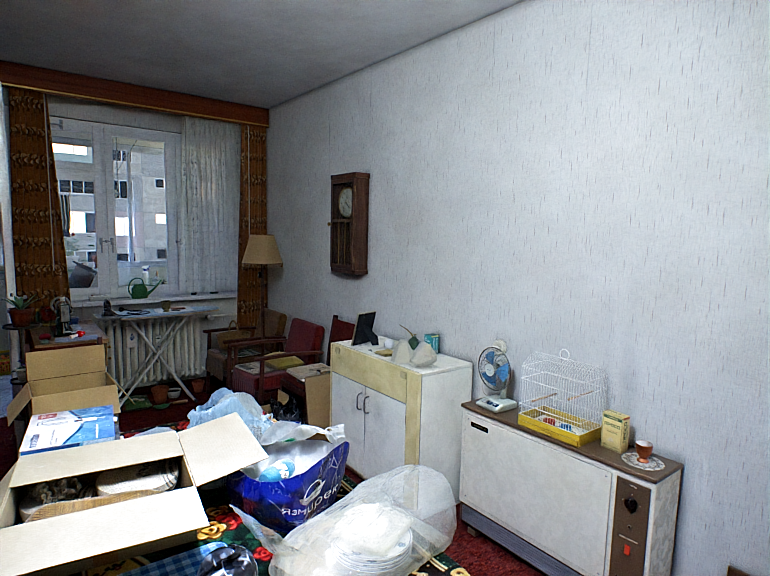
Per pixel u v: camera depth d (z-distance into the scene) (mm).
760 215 1669
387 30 2739
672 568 1957
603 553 1930
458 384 2663
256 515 1247
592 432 2055
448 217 2831
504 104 2479
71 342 3148
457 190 2764
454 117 2753
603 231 2107
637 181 1984
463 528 2543
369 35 2815
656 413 1974
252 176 4624
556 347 2318
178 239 4532
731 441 1773
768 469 1690
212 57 3241
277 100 4284
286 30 2772
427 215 2969
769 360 1671
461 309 2789
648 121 1938
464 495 2515
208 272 4552
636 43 1959
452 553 2342
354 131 3524
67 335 3309
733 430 1766
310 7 2478
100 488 1275
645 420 2009
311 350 3864
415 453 2522
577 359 2235
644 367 2001
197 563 1111
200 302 4685
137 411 4039
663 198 1910
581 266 2196
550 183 2297
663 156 1902
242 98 4246
